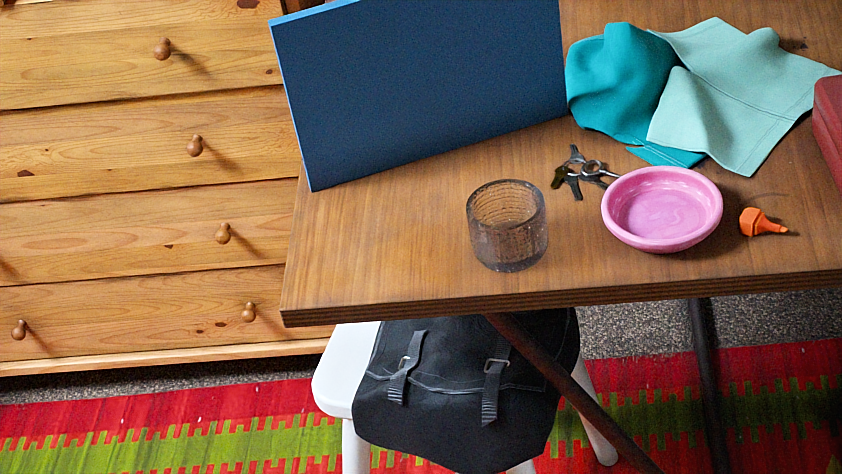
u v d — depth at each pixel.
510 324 1.507
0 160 2.092
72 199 2.144
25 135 2.058
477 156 1.602
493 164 1.588
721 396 2.237
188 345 2.359
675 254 1.437
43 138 2.060
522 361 1.641
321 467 2.245
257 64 1.947
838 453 2.124
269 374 2.419
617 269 1.433
